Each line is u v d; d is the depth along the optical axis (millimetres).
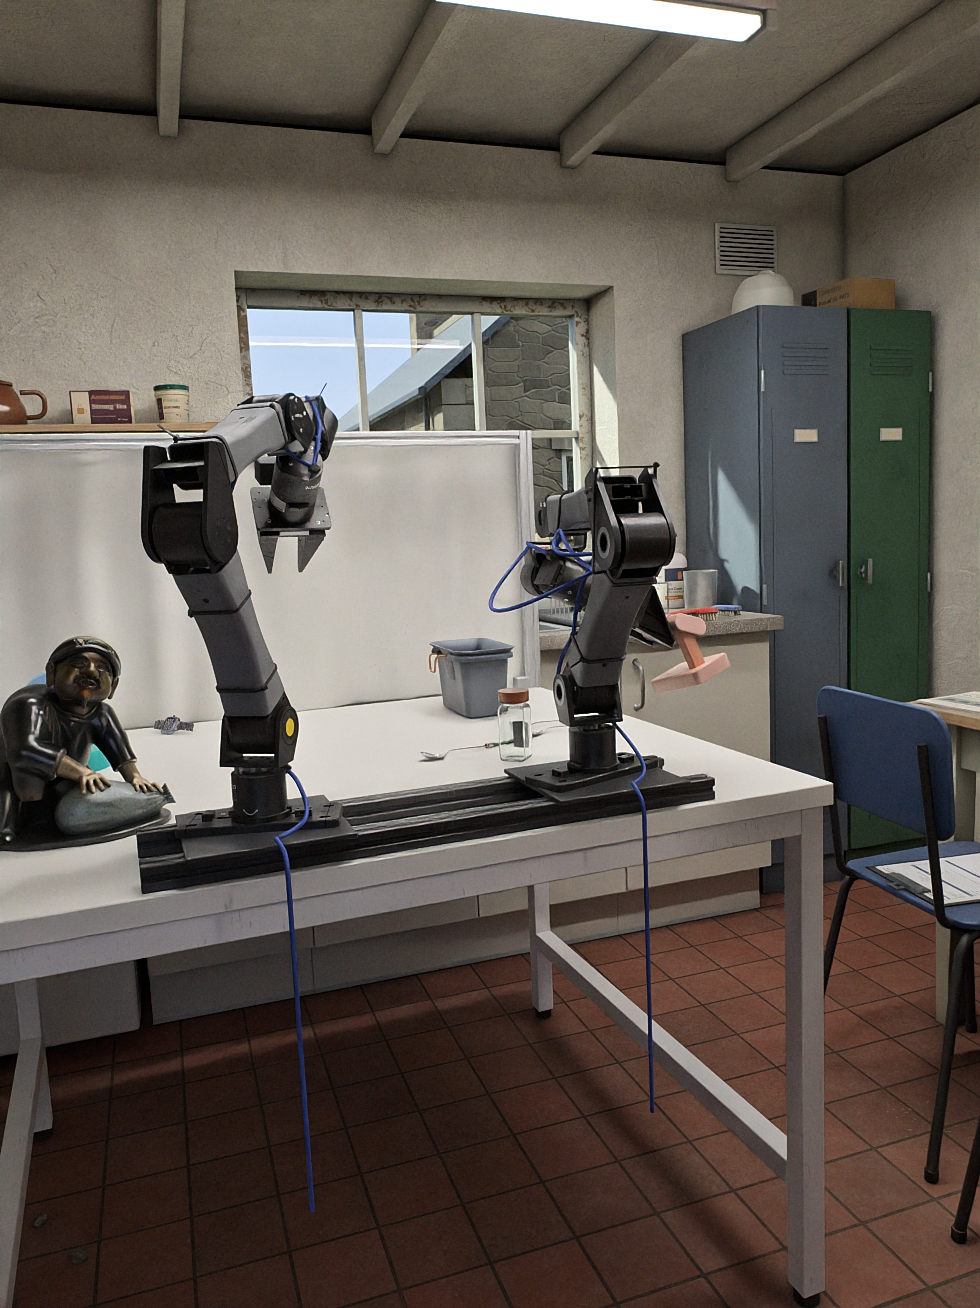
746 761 1521
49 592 1947
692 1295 1508
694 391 3229
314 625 2132
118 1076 2204
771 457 2916
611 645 1261
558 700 1337
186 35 2368
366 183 2895
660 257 3226
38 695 1300
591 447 3430
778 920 2889
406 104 2574
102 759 1663
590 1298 1511
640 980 2551
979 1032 2225
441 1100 2054
